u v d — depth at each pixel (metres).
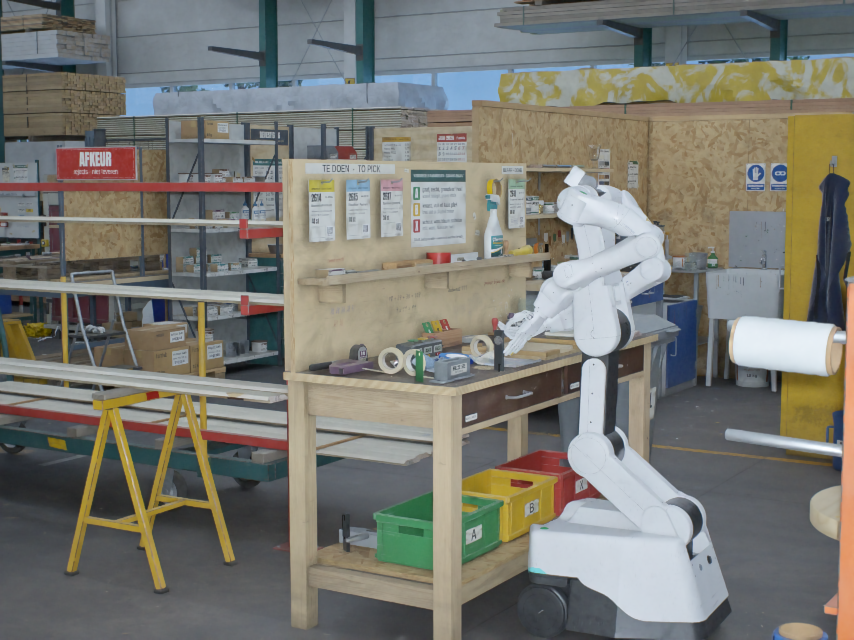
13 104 16.155
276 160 10.974
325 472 7.136
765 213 10.222
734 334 2.385
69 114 15.830
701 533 4.632
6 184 6.371
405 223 5.096
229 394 4.917
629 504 4.518
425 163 5.197
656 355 6.101
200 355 5.946
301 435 4.580
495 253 5.543
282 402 9.367
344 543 4.763
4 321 9.848
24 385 7.443
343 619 4.755
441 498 4.308
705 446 7.807
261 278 11.222
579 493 5.384
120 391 5.111
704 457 7.500
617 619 4.388
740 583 5.166
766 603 4.922
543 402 4.830
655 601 4.378
